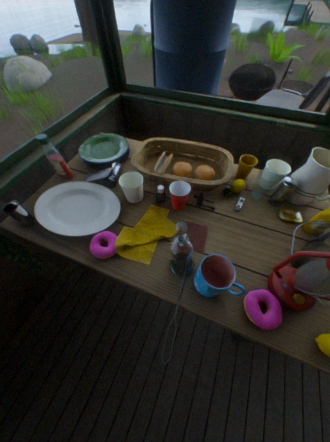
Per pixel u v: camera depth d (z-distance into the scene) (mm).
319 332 480
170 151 896
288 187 636
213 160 896
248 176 828
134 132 1516
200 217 699
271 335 477
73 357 1039
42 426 886
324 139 1034
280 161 739
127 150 882
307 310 510
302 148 1116
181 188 684
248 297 502
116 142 934
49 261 1176
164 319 1144
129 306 1189
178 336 1091
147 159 889
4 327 1013
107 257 591
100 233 619
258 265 587
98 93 1163
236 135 1209
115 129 1385
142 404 926
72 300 1214
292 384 963
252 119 1070
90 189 759
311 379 973
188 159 903
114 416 902
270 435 861
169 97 1214
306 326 488
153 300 1209
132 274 574
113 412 910
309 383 964
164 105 1208
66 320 1148
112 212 686
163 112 1279
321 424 883
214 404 923
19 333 1109
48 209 704
